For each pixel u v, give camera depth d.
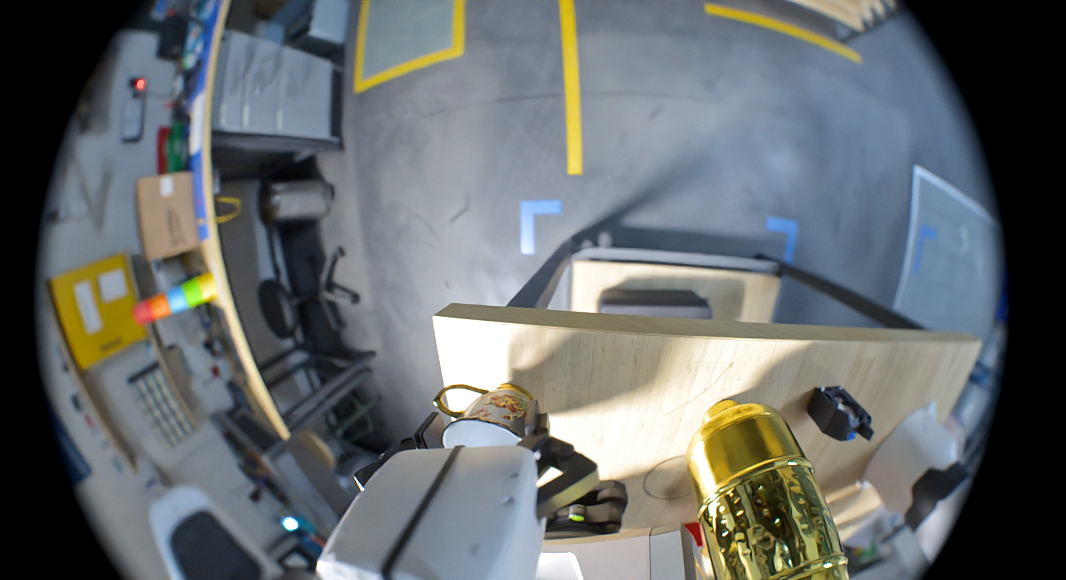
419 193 1.130
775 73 0.567
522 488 0.110
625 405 0.239
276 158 1.058
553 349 0.238
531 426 0.174
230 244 1.073
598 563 0.168
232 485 0.935
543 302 0.407
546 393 0.257
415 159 1.080
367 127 1.079
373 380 1.656
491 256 1.144
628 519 0.301
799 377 0.181
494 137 0.971
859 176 0.559
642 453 0.254
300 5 0.700
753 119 0.677
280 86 0.682
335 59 0.976
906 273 0.550
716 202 0.835
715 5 0.530
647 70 0.734
